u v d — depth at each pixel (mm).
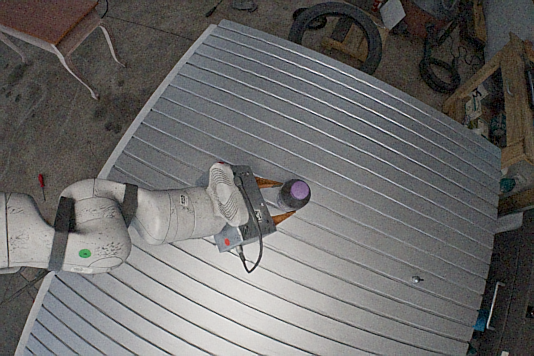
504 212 1283
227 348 605
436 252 725
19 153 1447
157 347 591
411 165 816
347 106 870
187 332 610
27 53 1745
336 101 873
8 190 1355
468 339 634
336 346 623
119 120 1581
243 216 327
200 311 632
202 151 791
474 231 756
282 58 919
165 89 843
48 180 1409
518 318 556
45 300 587
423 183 812
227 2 2016
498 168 848
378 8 2067
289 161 788
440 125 883
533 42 978
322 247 719
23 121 1529
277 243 707
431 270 706
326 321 645
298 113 845
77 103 1604
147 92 1664
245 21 1943
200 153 776
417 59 1969
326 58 936
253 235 382
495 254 1144
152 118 803
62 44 1132
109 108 1606
